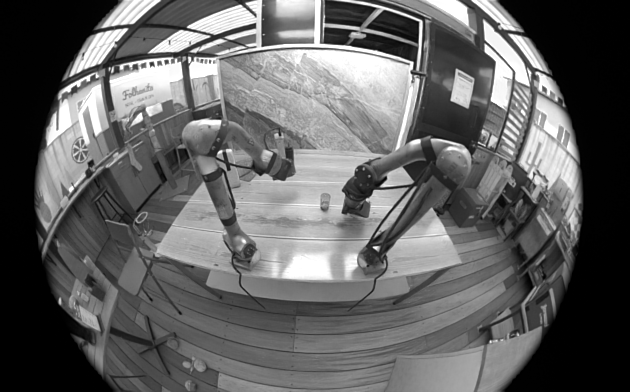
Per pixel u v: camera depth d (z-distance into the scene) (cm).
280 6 62.5
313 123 114.2
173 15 63.6
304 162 111.1
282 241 61.9
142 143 154.2
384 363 63.6
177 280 103.8
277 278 50.6
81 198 63.7
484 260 109.6
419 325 80.6
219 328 81.5
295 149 128.5
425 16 48.6
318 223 69.4
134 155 143.1
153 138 147.2
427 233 63.5
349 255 57.3
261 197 82.0
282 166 50.5
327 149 128.2
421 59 81.1
